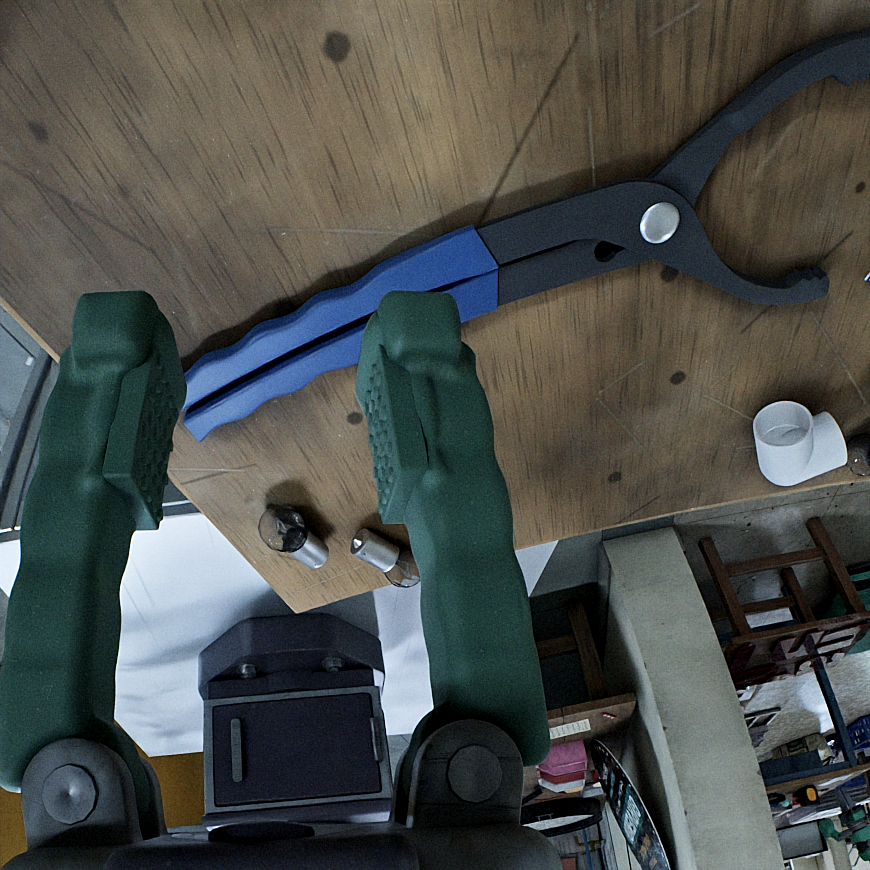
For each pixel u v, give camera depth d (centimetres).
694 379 19.2
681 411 20.9
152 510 9.7
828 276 13.8
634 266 14.6
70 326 14.7
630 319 16.7
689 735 135.1
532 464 24.2
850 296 14.4
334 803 56.1
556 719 159.5
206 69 8.5
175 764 181.7
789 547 158.8
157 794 10.0
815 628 135.2
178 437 20.5
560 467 24.5
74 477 8.2
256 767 56.6
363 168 11.5
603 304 16.1
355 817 57.2
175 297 14.7
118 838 8.0
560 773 190.6
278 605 56.0
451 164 11.5
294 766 56.9
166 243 12.8
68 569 8.3
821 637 140.9
